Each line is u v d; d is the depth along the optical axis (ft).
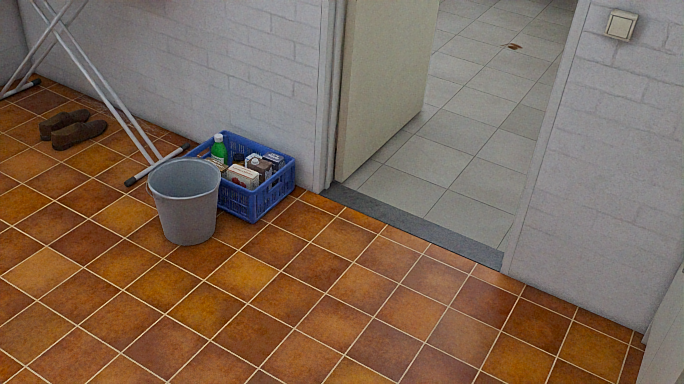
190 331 7.108
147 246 8.148
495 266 8.266
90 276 7.669
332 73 8.247
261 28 8.293
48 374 6.545
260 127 9.197
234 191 8.476
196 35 8.969
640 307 7.368
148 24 9.373
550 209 7.356
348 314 7.462
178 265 7.915
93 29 10.090
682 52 5.838
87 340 6.917
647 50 5.984
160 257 8.006
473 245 8.565
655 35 5.885
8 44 10.938
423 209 9.132
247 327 7.208
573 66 6.420
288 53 8.260
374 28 8.530
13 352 6.730
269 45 8.362
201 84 9.405
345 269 8.056
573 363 7.110
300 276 7.904
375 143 10.051
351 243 8.454
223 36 8.710
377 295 7.735
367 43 8.511
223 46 8.801
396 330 7.318
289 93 8.587
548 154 7.035
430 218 8.980
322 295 7.675
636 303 7.370
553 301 7.853
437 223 8.906
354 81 8.586
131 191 9.017
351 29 8.070
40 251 7.948
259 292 7.645
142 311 7.291
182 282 7.691
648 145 6.413
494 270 8.224
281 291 7.682
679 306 5.637
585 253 7.400
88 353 6.783
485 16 15.209
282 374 6.736
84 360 6.710
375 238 8.566
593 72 6.345
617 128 6.493
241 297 7.562
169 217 7.891
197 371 6.695
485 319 7.543
